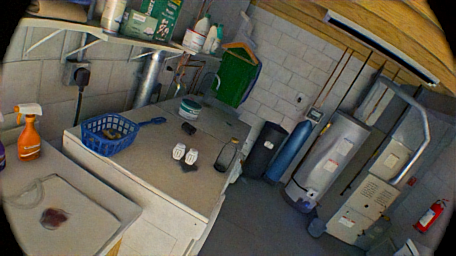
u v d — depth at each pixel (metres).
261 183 3.129
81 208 0.624
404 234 2.332
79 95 0.872
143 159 0.875
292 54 2.875
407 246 1.660
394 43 1.625
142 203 0.799
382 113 2.724
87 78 0.856
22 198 0.542
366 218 2.528
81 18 0.499
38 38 0.622
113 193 0.754
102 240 0.572
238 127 1.816
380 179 2.368
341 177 2.938
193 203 0.785
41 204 0.565
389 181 2.363
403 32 1.274
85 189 0.707
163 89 1.775
